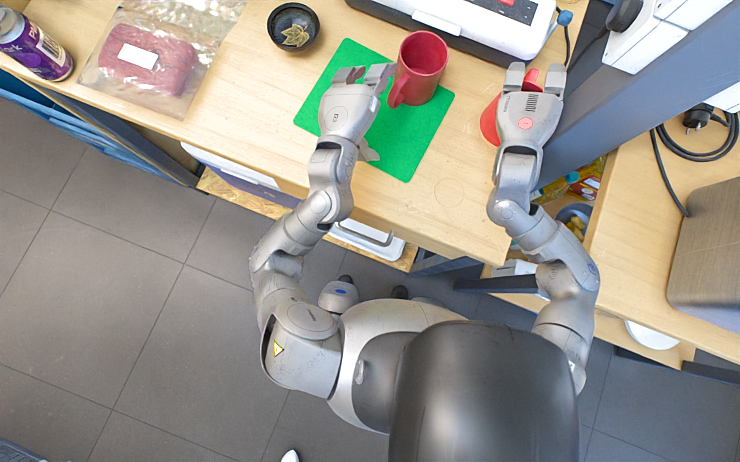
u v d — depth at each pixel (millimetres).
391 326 386
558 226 496
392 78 669
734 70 427
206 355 1415
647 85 492
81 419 1352
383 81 507
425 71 670
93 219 1478
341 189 482
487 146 660
